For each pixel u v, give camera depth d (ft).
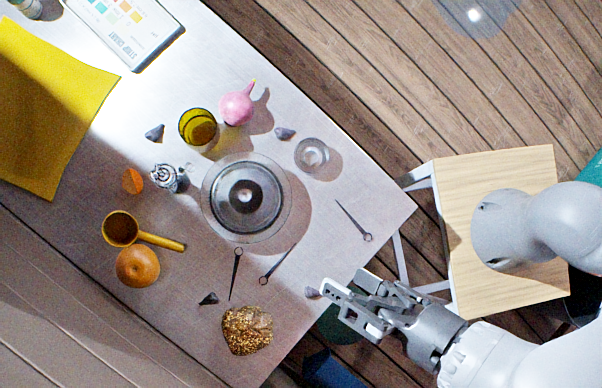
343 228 3.298
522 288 4.350
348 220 3.290
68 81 2.523
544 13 5.793
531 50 5.928
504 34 5.776
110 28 2.485
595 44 6.098
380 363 6.790
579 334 1.440
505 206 3.703
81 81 2.547
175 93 2.744
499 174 3.971
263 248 3.203
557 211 2.865
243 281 3.236
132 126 2.738
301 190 3.148
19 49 2.363
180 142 2.851
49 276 2.435
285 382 5.027
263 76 2.849
